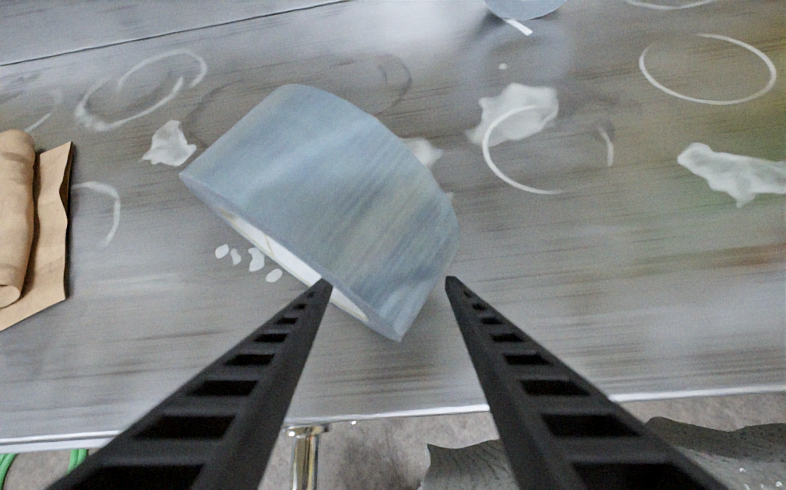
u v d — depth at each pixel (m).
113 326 0.197
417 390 0.157
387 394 0.158
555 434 0.053
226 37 0.352
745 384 0.140
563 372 0.061
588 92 0.238
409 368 0.162
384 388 0.159
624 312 0.161
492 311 0.088
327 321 0.180
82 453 0.979
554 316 0.165
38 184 0.270
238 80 0.308
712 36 0.249
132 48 0.370
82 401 0.177
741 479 0.137
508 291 0.174
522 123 0.232
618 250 0.177
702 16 0.262
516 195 0.203
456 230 0.117
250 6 0.354
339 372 0.166
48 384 0.184
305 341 0.079
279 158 0.087
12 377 0.189
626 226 0.183
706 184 0.189
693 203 0.184
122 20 0.358
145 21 0.360
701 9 0.266
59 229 0.240
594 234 0.183
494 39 0.285
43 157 0.287
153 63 0.347
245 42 0.342
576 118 0.227
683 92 0.225
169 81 0.325
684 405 0.849
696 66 0.236
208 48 0.346
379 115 0.257
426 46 0.293
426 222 0.101
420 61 0.284
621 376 0.148
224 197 0.083
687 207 0.183
